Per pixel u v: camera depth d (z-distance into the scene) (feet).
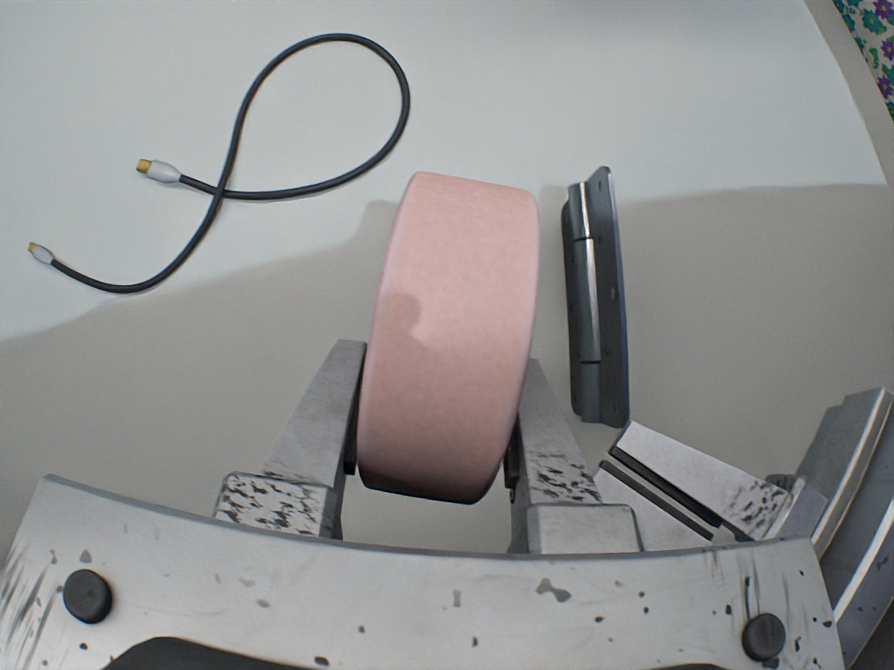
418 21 1.083
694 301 1.097
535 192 1.081
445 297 0.247
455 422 0.254
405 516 1.035
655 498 0.305
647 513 0.299
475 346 0.245
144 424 1.003
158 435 1.005
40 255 0.962
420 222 0.260
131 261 1.015
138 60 1.032
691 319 1.094
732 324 1.102
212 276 1.028
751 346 1.104
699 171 1.113
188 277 1.024
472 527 1.043
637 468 0.312
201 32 1.047
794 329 1.116
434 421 0.254
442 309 0.246
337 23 1.070
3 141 0.991
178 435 1.008
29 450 0.971
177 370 1.015
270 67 1.037
